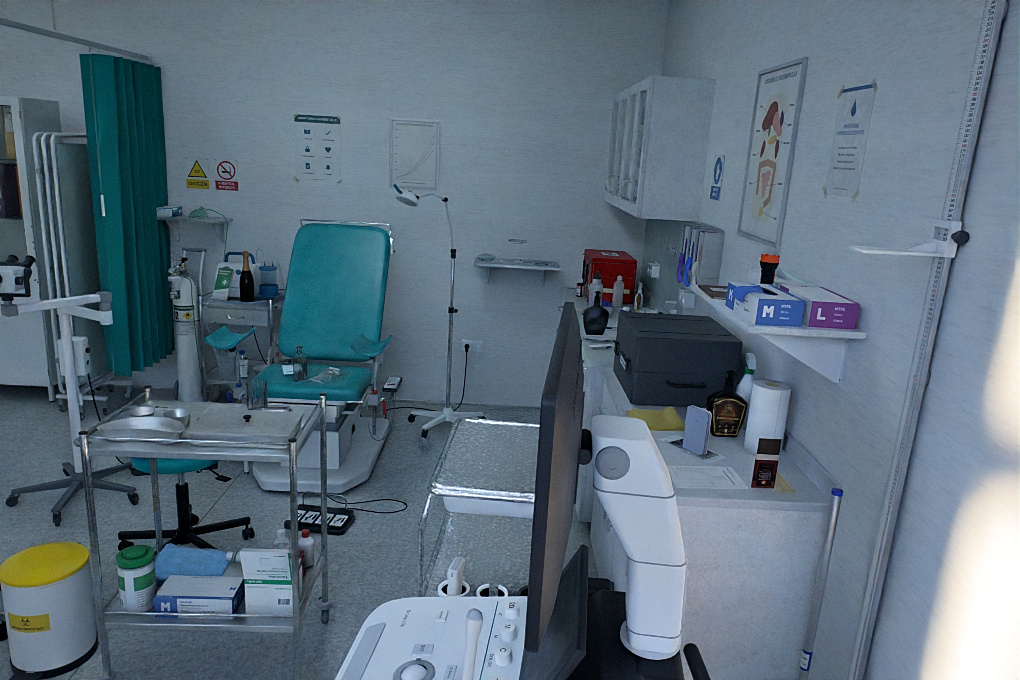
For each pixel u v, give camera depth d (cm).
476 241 487.3
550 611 84.4
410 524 349.8
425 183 476.6
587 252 466.6
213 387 486.5
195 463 288.3
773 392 219.5
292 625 226.4
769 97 264.5
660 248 436.4
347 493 376.8
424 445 436.3
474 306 498.6
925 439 158.8
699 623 206.2
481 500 226.1
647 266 472.7
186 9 448.8
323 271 422.3
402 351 506.2
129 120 424.2
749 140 281.6
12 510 340.8
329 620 276.3
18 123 427.5
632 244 489.0
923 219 164.0
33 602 231.4
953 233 148.1
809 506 196.8
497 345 505.8
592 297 398.5
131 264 436.0
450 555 256.4
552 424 76.1
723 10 331.4
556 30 454.3
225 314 446.8
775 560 201.4
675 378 262.7
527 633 82.7
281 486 368.0
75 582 239.1
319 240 429.4
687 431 225.6
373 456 402.7
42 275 454.8
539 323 502.2
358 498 372.2
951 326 151.8
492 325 502.1
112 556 309.1
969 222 147.7
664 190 349.4
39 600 231.9
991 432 137.8
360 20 451.5
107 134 407.5
